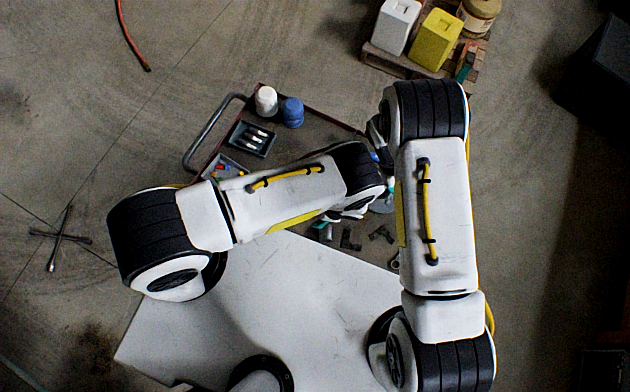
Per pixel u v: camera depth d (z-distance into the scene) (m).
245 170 1.150
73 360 1.626
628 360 1.499
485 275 1.941
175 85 2.216
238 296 0.521
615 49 2.086
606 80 2.059
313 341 0.508
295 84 2.285
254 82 2.267
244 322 0.509
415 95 0.390
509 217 2.074
